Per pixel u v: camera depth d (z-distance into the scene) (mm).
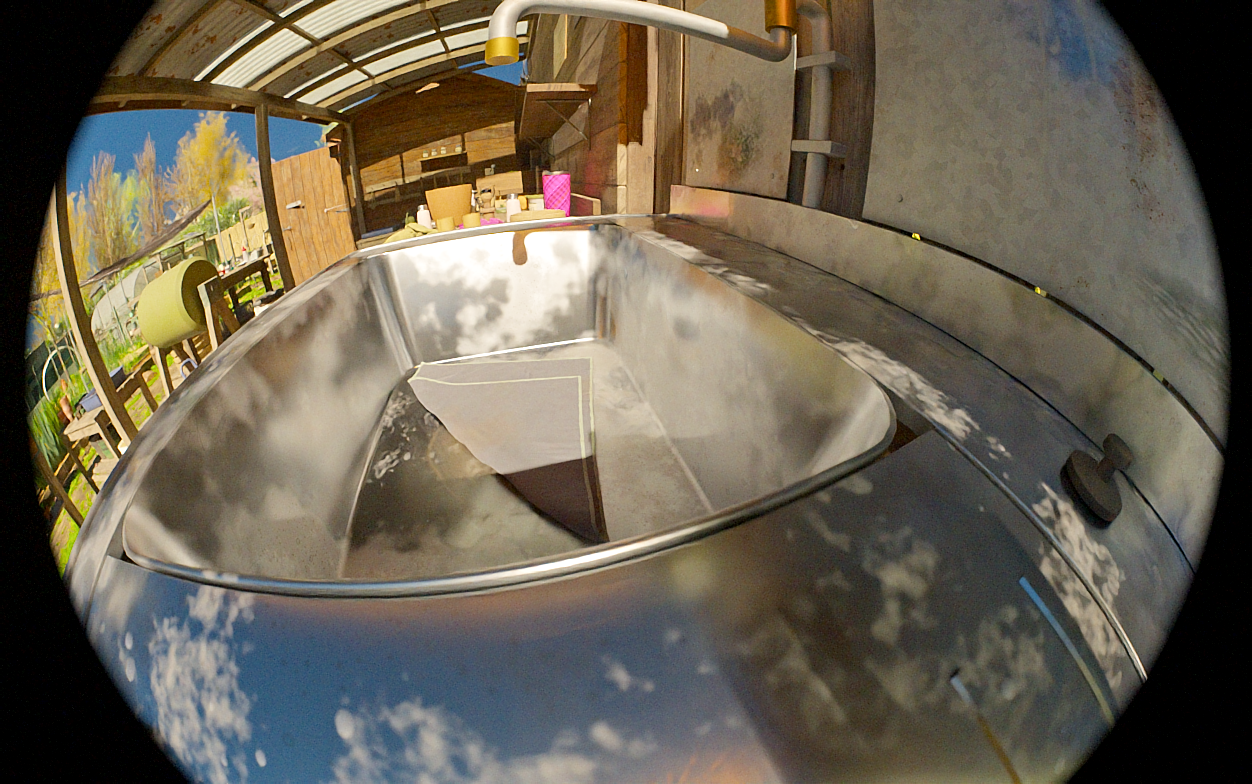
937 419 112
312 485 218
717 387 277
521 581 71
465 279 478
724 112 427
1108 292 68
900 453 100
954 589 54
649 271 388
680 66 507
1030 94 72
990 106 110
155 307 455
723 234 447
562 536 278
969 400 122
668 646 57
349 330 342
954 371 146
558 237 493
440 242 440
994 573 53
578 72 897
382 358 429
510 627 59
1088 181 60
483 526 281
